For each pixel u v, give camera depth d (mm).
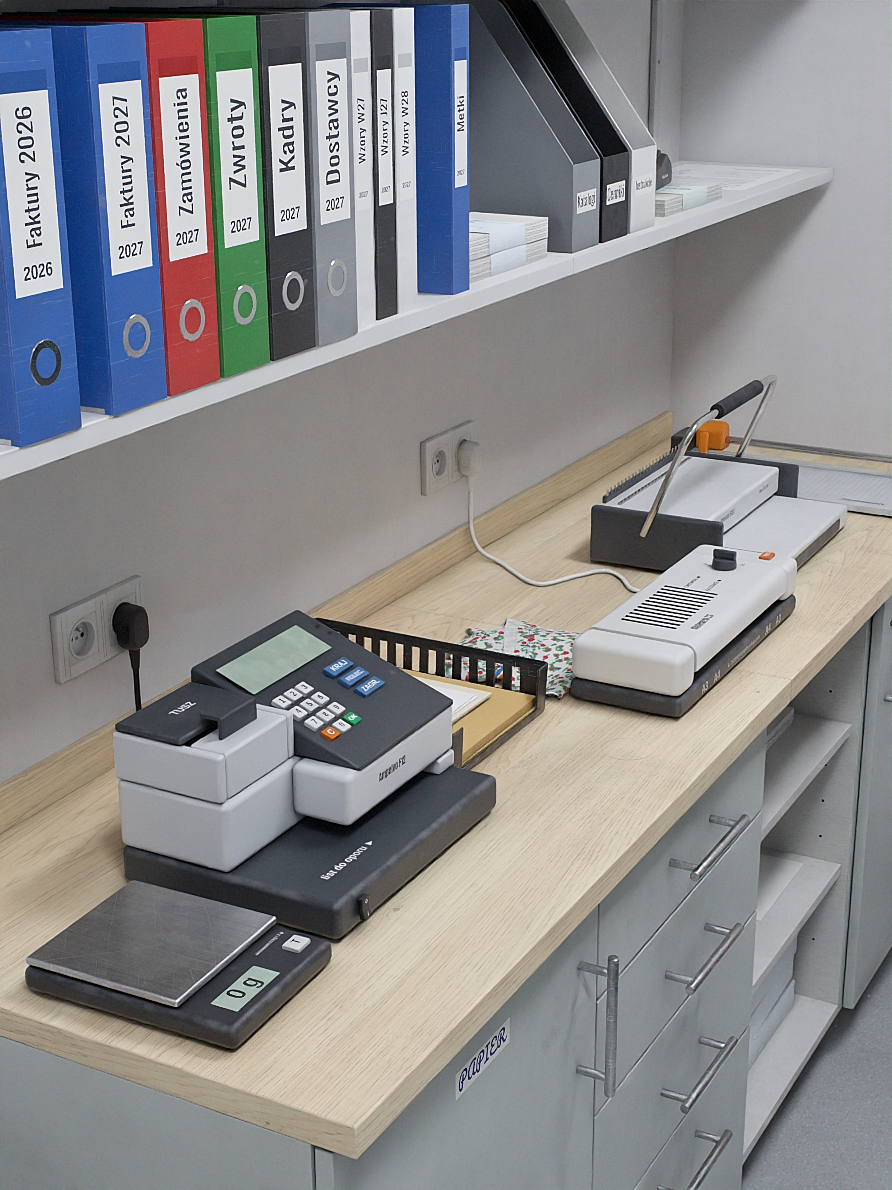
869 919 3073
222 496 2249
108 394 1556
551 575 2748
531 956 1737
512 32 2388
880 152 3183
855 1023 3217
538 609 2609
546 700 2296
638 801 2025
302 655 1965
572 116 2384
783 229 3308
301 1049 1576
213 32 1596
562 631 2452
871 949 3122
